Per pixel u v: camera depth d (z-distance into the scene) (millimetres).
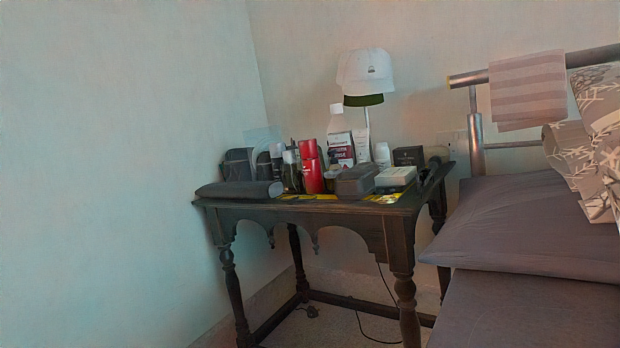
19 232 735
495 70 810
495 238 508
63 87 816
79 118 843
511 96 803
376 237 737
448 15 960
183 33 1110
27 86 758
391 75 968
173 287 1040
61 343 791
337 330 1237
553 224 488
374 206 690
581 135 614
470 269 530
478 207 624
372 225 736
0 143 715
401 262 707
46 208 778
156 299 992
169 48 1064
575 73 573
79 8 853
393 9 1043
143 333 955
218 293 1186
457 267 526
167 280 1024
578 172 535
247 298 1303
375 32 1092
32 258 752
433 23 987
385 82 921
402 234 691
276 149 939
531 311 428
